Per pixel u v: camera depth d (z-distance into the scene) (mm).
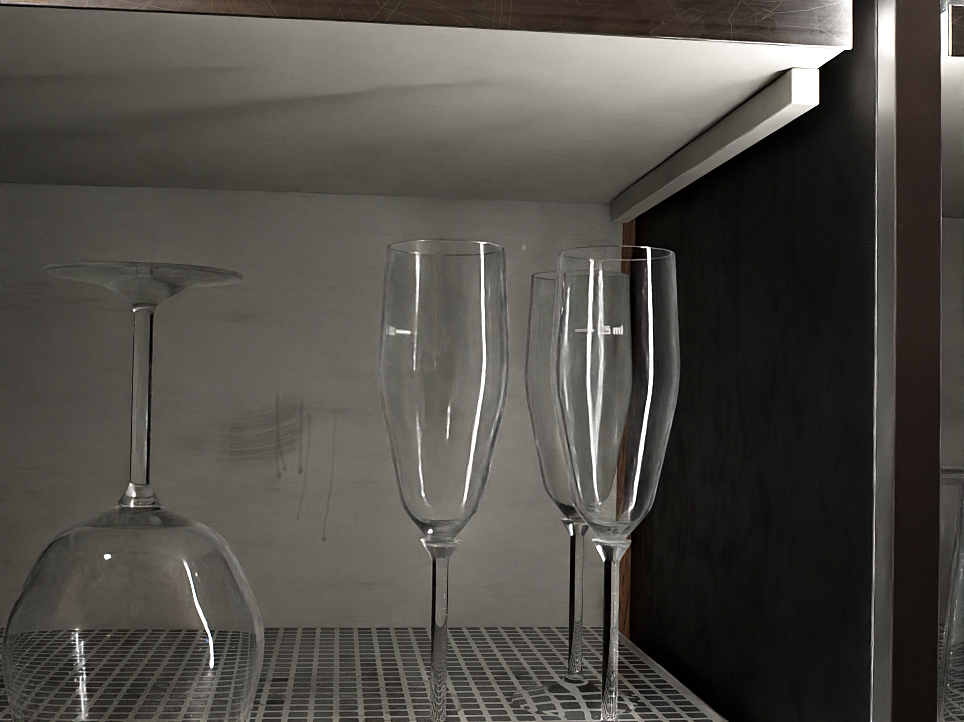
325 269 805
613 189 772
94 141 650
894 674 437
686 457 701
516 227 821
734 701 607
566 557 819
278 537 797
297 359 802
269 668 667
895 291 441
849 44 456
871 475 456
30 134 635
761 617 571
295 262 803
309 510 800
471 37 455
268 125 607
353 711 577
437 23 438
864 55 469
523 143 640
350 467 804
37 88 539
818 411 508
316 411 802
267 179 757
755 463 584
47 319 783
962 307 858
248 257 800
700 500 672
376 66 497
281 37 459
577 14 444
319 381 803
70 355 784
